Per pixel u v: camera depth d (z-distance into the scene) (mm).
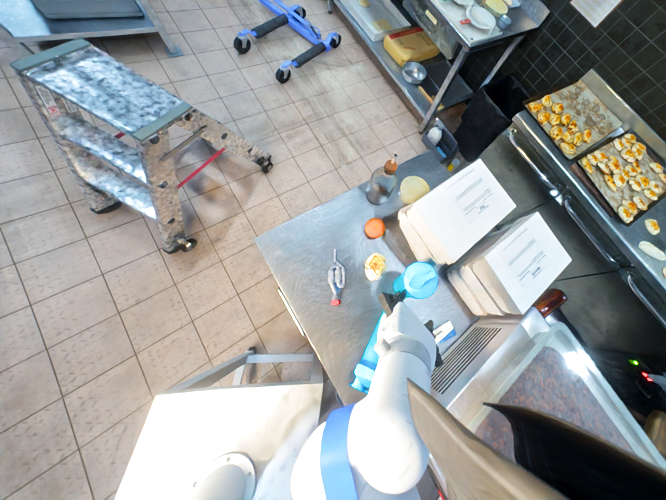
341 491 258
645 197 1432
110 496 1116
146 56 1873
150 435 588
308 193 1812
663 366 1444
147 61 1860
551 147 1414
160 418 600
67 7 1581
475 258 768
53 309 1269
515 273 706
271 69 2126
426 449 258
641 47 1476
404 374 314
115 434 1174
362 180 1966
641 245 1296
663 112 1521
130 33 1719
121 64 1127
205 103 1857
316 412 673
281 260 787
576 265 1581
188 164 1667
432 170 1071
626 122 1644
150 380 1256
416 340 392
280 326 1469
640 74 1525
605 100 1678
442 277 907
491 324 771
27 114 1548
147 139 949
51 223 1385
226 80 1974
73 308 1285
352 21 2329
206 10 2173
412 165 1054
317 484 261
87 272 1345
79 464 1125
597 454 148
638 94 1568
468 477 152
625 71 1568
